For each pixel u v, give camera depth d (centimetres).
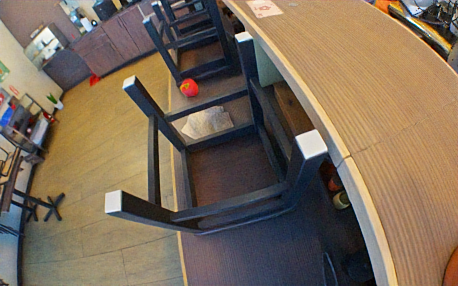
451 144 12.1
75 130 241.3
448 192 10.0
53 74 301.7
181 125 81.7
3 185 104.2
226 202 33.9
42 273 122.8
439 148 12.9
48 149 245.2
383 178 14.9
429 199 11.1
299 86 25.1
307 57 27.7
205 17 135.7
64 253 133.8
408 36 24.0
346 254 37.0
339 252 39.3
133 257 120.5
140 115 207.4
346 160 17.6
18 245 144.9
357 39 27.2
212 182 59.7
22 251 145.8
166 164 160.3
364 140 17.9
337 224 43.9
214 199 56.4
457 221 7.6
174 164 71.7
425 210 10.9
